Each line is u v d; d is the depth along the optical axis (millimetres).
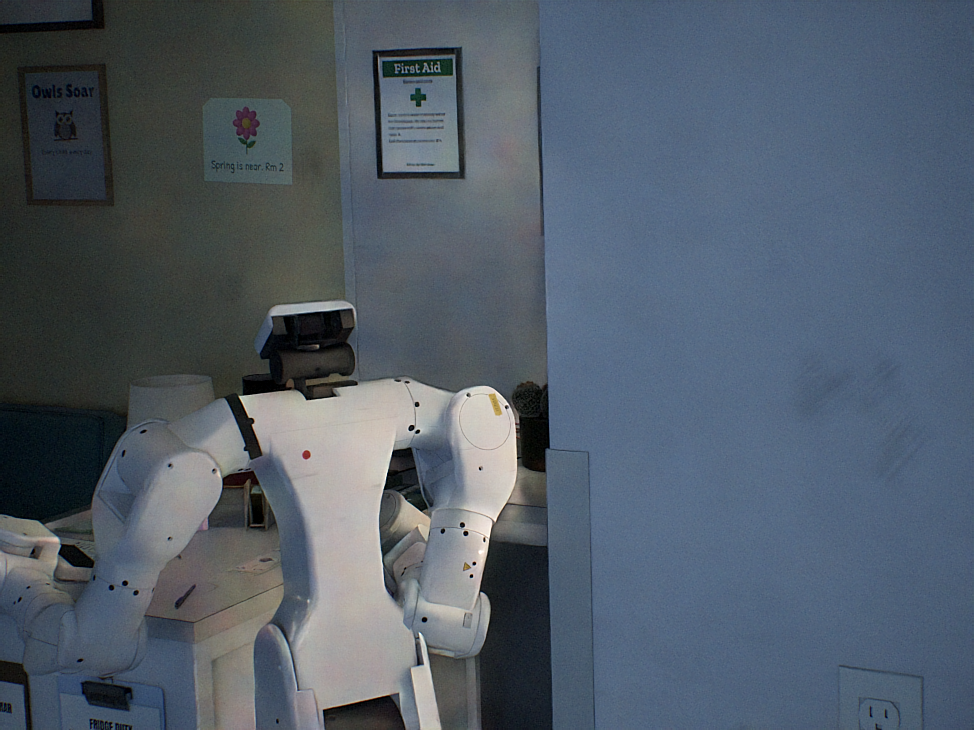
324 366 2522
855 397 1484
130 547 2377
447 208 4494
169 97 4852
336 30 4565
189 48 4797
